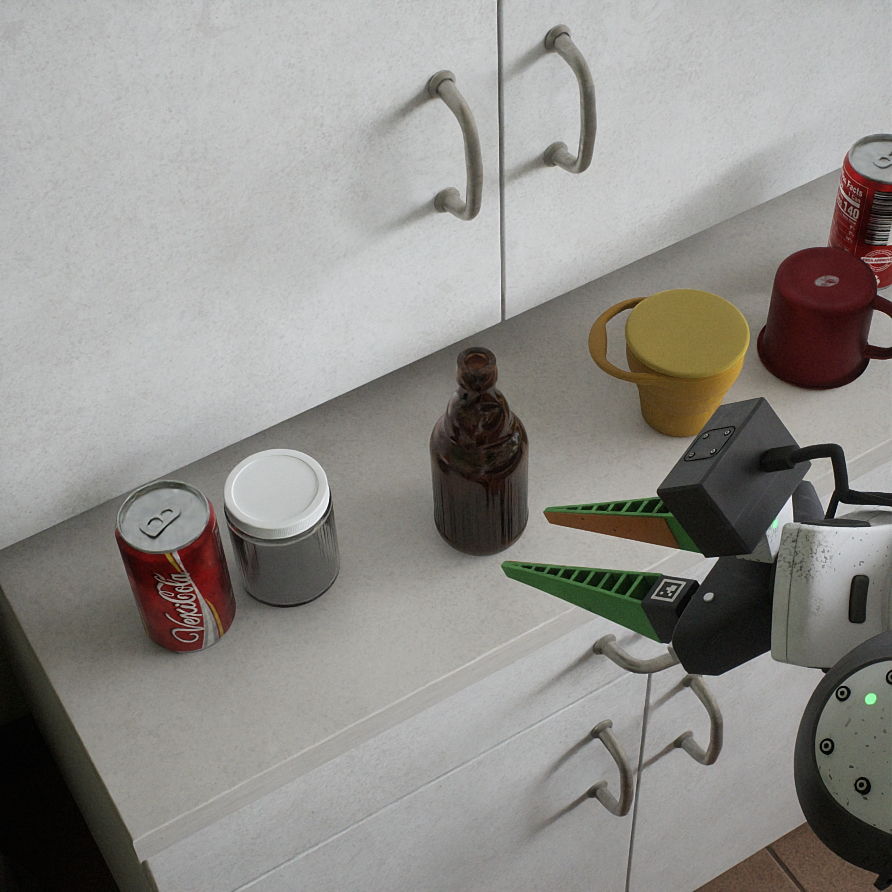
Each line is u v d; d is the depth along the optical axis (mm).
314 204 1084
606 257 1291
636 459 1231
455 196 1139
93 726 1092
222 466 1242
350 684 1106
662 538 900
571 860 1482
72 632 1144
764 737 1537
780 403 1263
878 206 1270
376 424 1264
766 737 1540
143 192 1001
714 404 1214
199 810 1051
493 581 1160
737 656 803
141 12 916
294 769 1082
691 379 1173
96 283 1028
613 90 1168
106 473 1147
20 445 1085
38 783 1927
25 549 1195
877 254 1307
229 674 1115
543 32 1093
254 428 1200
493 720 1221
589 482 1217
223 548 1189
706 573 1250
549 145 1169
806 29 1238
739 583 807
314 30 989
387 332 1209
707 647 796
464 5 1040
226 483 1108
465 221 1175
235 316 1113
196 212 1034
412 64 1049
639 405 1267
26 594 1167
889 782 603
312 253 1113
